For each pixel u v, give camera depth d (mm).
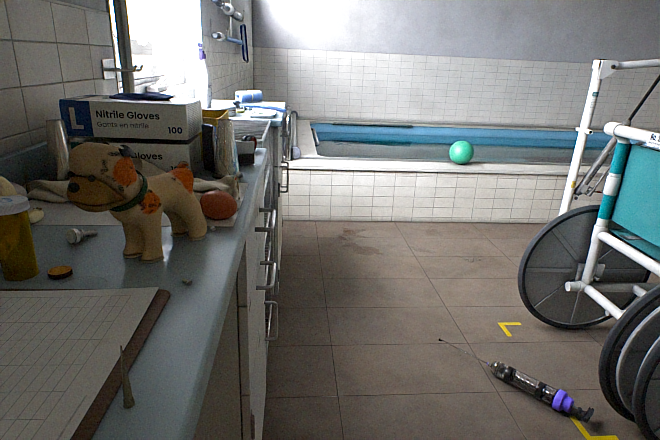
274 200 1878
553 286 1979
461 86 5607
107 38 1163
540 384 1595
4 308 414
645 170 1615
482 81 5608
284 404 1535
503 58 5537
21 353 354
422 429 1458
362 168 3157
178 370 350
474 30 5393
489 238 3099
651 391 1286
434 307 2190
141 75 1752
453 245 2950
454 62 5499
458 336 1965
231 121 868
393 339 1923
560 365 1804
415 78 5524
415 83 5545
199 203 585
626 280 1987
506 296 2326
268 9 5119
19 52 791
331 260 2647
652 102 5896
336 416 1494
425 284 2413
